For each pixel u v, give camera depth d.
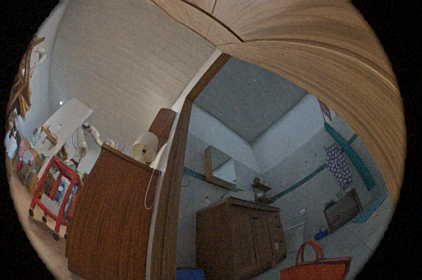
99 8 0.887
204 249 0.840
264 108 3.107
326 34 0.053
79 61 1.733
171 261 0.413
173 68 2.417
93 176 0.506
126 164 0.713
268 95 2.848
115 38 1.688
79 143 0.975
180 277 0.465
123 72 2.318
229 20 0.251
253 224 0.956
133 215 0.548
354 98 0.072
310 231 1.312
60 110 1.857
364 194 0.660
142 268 0.359
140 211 0.591
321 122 2.056
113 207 0.496
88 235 0.295
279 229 1.158
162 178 0.771
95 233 0.332
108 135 3.581
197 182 1.521
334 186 1.338
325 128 1.864
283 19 0.098
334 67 0.080
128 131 3.514
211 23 0.368
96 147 3.961
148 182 0.749
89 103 2.692
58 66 1.447
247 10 0.142
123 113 3.080
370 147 0.088
